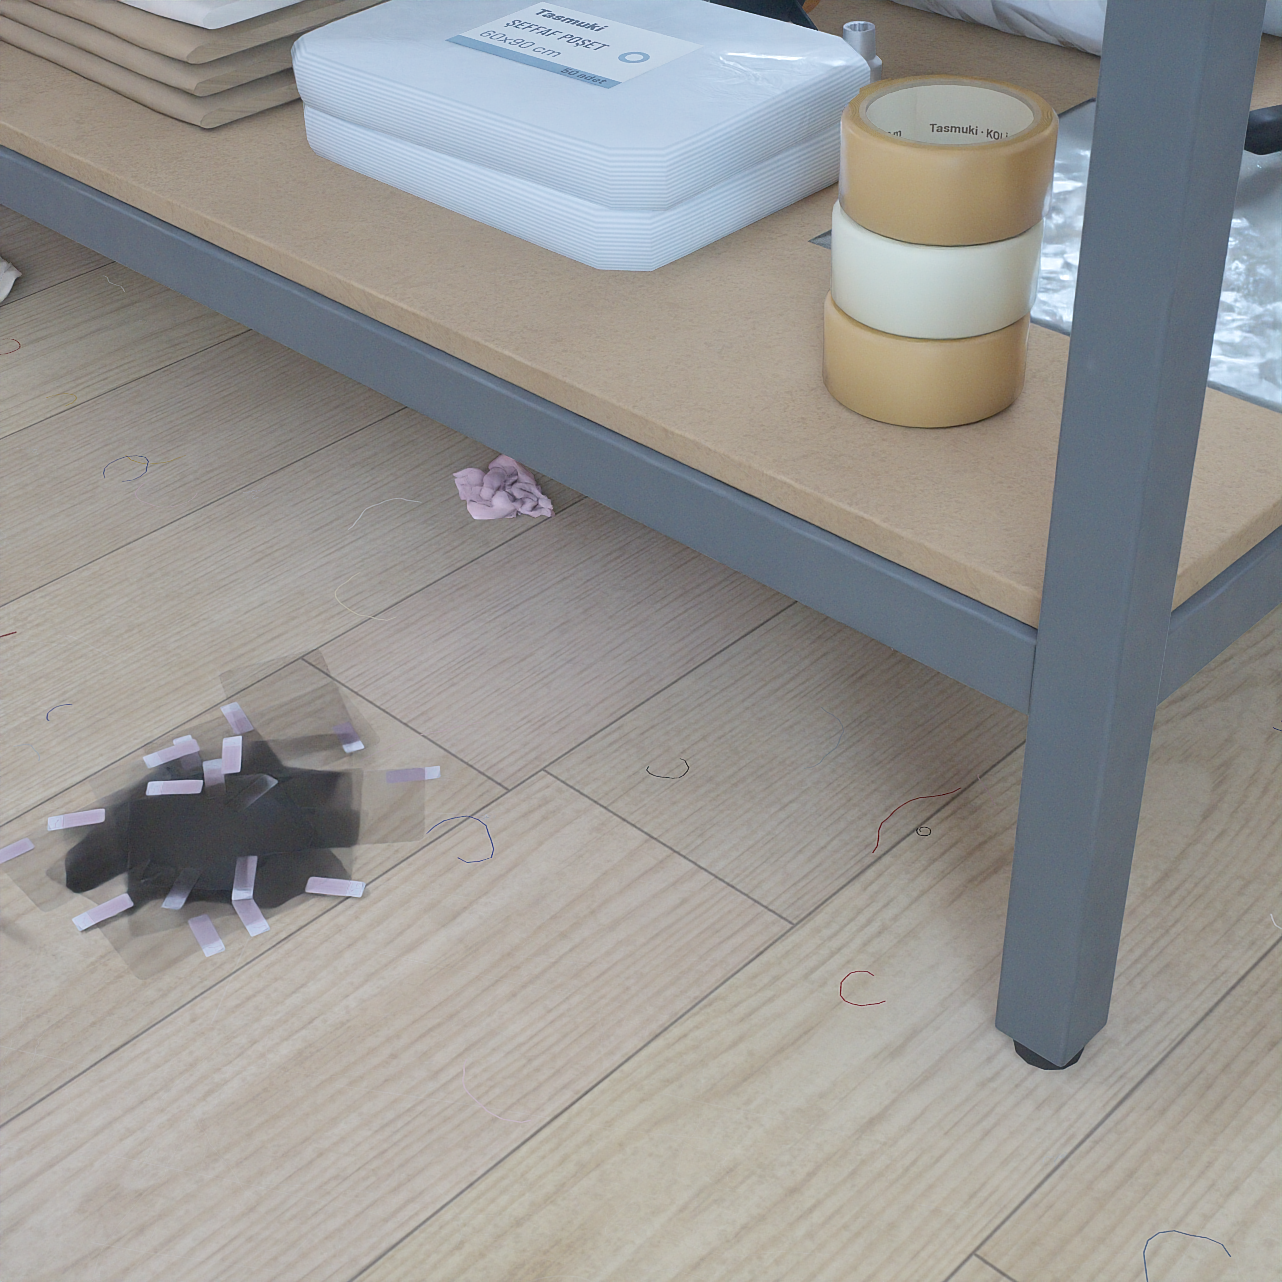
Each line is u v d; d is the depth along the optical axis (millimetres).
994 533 881
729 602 1295
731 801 1138
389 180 1196
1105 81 699
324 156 1235
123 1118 963
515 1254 895
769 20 1217
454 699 1221
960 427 955
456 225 1154
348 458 1453
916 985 1020
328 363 1140
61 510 1407
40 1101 973
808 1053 985
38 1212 920
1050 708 853
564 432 1014
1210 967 1024
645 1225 905
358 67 1171
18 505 1413
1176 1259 883
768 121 1113
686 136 1075
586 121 1095
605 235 1085
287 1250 899
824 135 1163
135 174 1225
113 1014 1018
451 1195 922
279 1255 897
